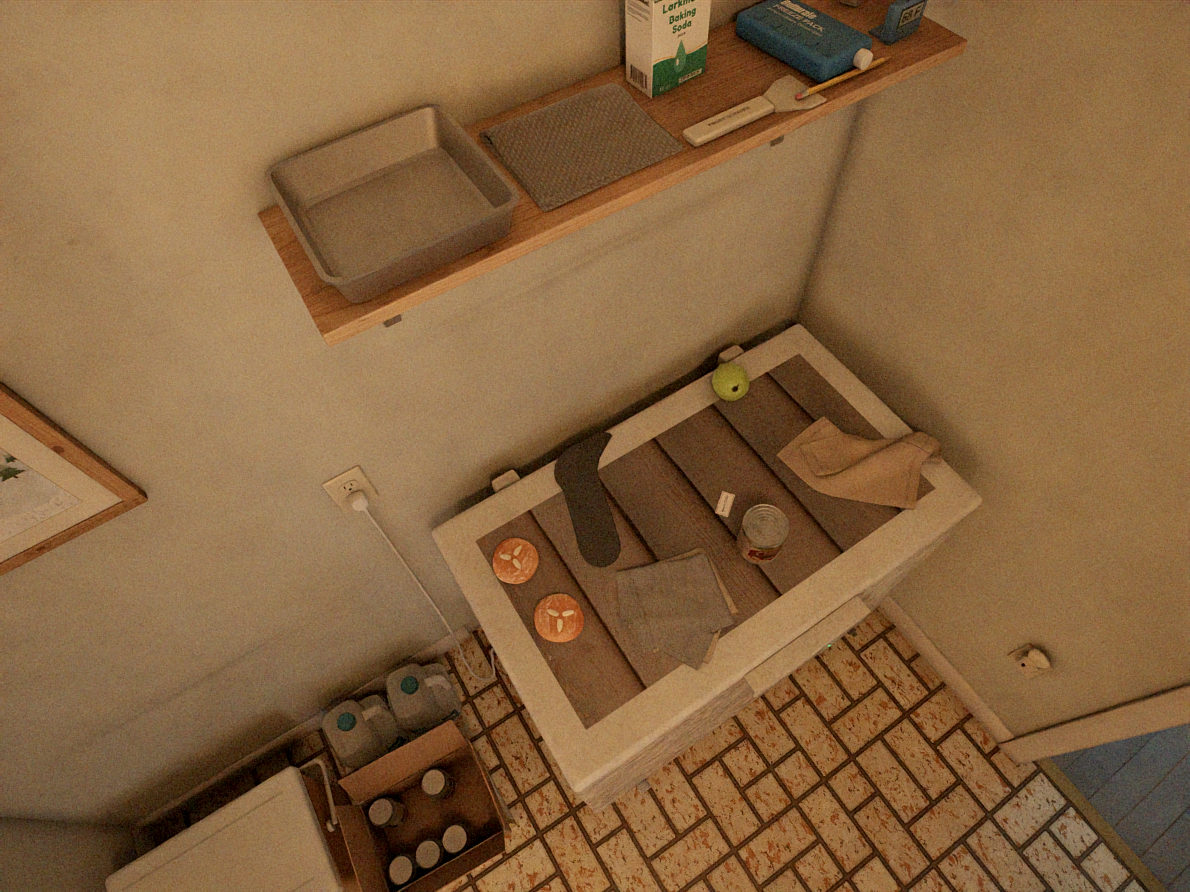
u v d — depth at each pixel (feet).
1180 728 6.020
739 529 4.247
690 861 5.679
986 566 5.073
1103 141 2.955
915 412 4.940
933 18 3.357
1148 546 3.755
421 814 5.570
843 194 4.502
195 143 2.208
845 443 4.509
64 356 2.476
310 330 3.025
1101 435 3.687
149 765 5.120
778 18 2.836
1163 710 4.155
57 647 3.591
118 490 2.993
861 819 5.783
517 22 2.515
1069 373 3.679
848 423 4.616
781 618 3.948
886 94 3.824
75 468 2.796
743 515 4.295
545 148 2.574
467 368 3.814
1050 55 2.969
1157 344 3.182
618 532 4.270
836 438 4.542
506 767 6.122
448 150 2.566
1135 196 2.951
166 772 5.361
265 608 4.440
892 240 4.329
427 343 3.495
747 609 3.982
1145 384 3.329
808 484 4.383
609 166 2.505
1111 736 4.701
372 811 5.249
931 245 4.078
